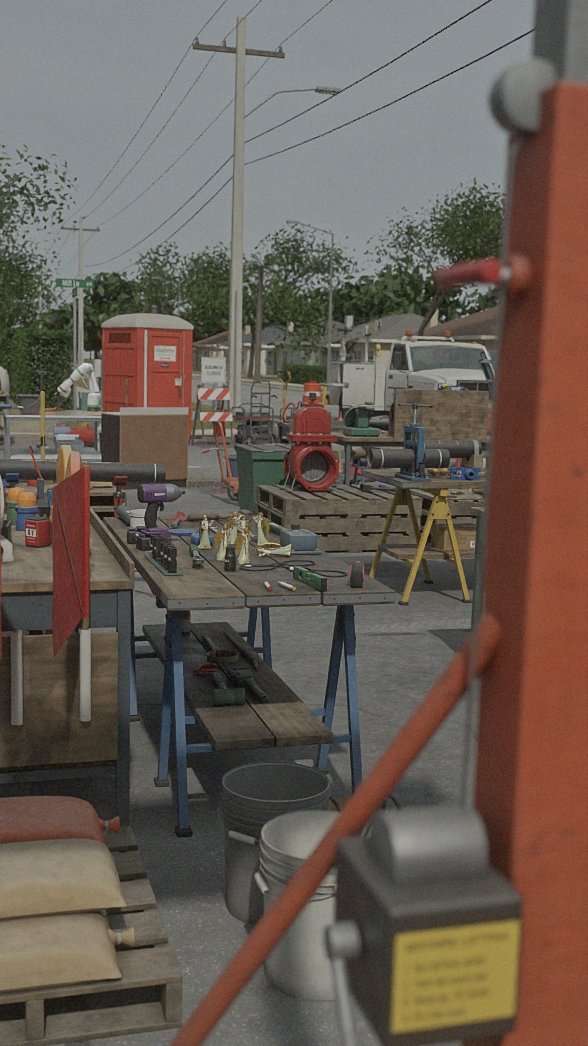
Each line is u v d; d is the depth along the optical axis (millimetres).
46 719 3396
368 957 972
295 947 2717
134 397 19477
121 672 3461
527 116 917
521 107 915
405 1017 939
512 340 969
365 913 978
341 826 1088
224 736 3694
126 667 3462
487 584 1023
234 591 3578
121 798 3519
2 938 2539
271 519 9415
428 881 975
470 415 10463
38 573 3473
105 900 2666
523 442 953
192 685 4260
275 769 3298
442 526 7568
